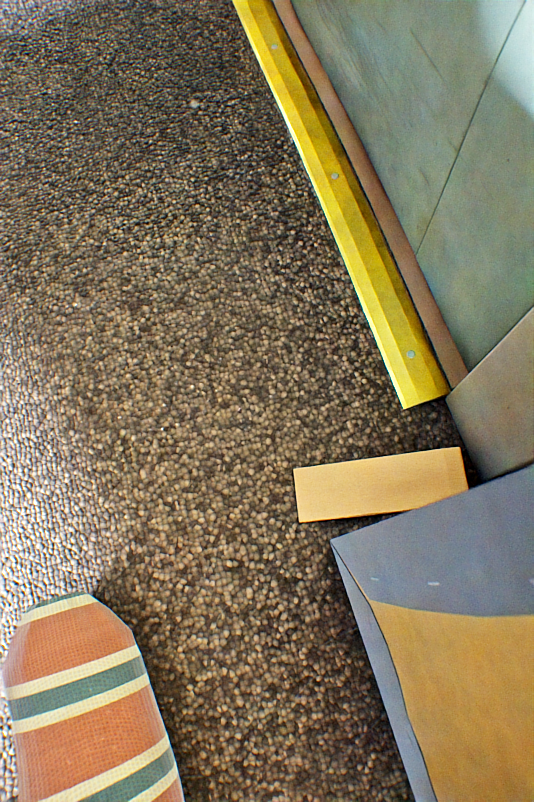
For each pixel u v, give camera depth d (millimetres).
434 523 208
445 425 390
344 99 456
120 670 300
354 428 391
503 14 236
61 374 412
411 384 395
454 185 324
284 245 438
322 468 376
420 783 302
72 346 418
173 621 357
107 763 272
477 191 301
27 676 282
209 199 454
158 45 513
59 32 522
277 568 365
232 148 469
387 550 265
